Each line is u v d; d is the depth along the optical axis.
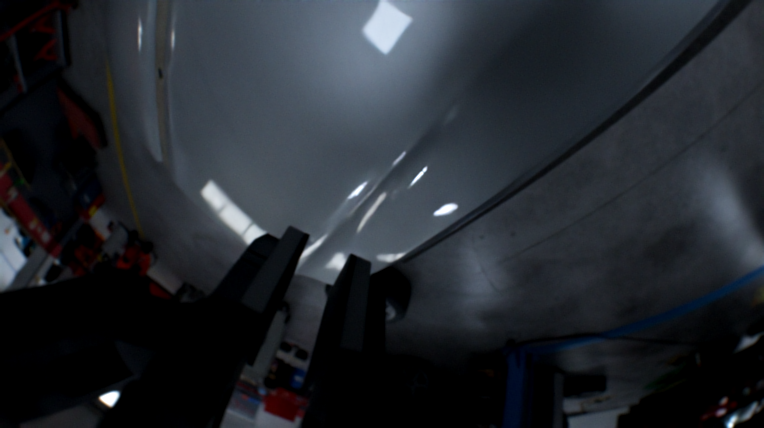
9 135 1.089
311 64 0.148
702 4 0.066
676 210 1.048
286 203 0.251
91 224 4.816
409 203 0.227
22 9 0.646
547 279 1.664
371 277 1.832
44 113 1.517
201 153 0.252
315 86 0.158
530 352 2.495
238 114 0.195
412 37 0.122
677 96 0.731
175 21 0.154
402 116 0.156
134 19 0.174
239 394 5.502
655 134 0.872
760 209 0.769
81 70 1.409
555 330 2.117
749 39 0.398
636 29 0.093
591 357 2.441
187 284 4.205
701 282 1.299
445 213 0.233
